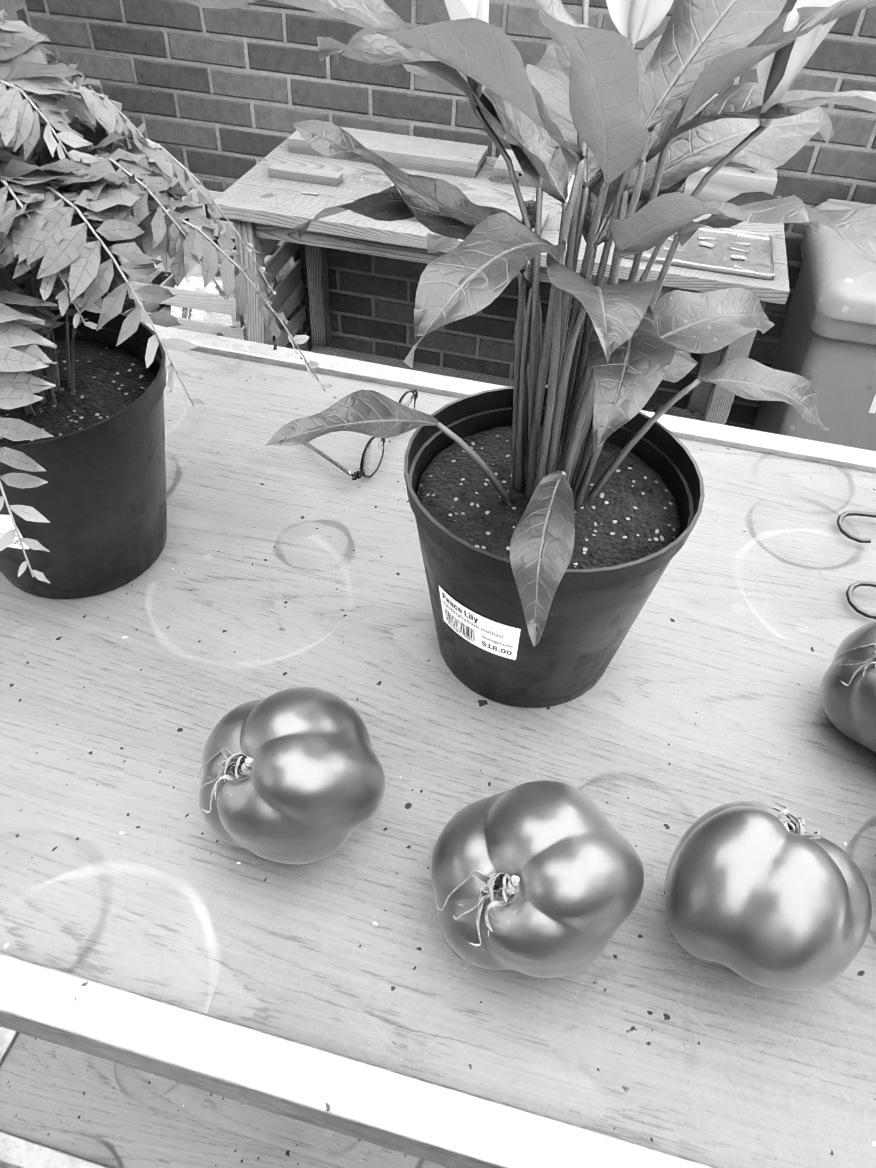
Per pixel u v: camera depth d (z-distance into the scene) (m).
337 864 0.414
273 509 0.600
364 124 2.126
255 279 0.443
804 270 1.845
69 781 0.440
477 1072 0.353
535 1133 0.333
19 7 1.556
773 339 2.248
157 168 0.414
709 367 2.219
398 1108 0.337
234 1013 0.364
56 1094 0.857
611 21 1.849
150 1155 0.825
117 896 0.398
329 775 0.359
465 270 0.280
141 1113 0.849
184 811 0.431
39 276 0.348
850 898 0.346
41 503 0.456
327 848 0.380
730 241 1.764
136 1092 0.862
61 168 0.361
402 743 0.466
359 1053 0.356
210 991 0.370
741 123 0.360
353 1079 0.343
